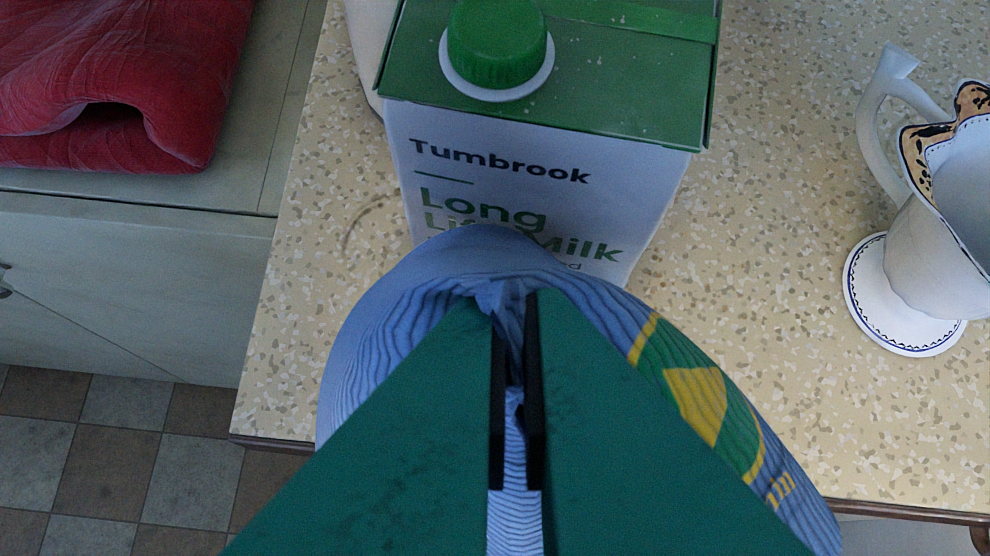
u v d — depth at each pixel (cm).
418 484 7.3
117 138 51.8
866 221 39.3
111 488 120.0
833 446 35.0
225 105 53.6
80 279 67.2
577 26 19.8
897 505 34.2
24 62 50.0
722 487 7.3
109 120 52.6
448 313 10.4
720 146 40.8
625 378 9.0
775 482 13.8
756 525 6.8
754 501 7.1
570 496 7.2
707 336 36.9
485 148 20.2
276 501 7.0
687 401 12.8
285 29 58.7
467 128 19.5
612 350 9.6
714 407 13.2
